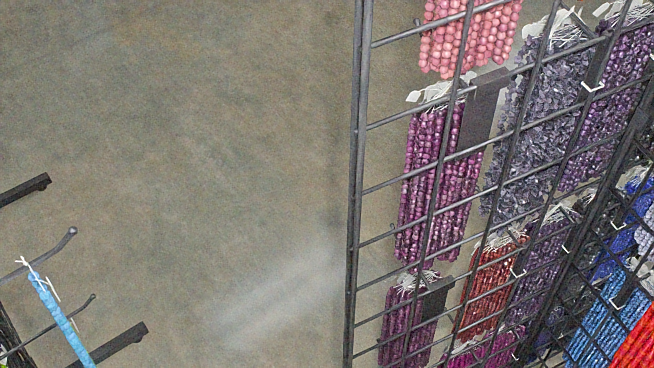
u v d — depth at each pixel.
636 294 0.818
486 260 0.846
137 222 1.901
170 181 1.986
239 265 1.816
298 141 2.073
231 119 2.129
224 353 1.669
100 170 2.012
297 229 1.883
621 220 0.877
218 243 1.858
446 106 0.593
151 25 2.398
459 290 1.766
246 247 1.849
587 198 0.893
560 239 0.902
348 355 0.784
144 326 1.672
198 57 2.298
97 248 1.851
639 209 0.955
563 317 1.084
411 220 0.702
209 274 1.800
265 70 2.258
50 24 2.405
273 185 1.974
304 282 1.784
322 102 2.169
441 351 1.667
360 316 1.725
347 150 2.050
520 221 0.806
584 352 0.918
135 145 2.069
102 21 2.413
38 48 2.331
